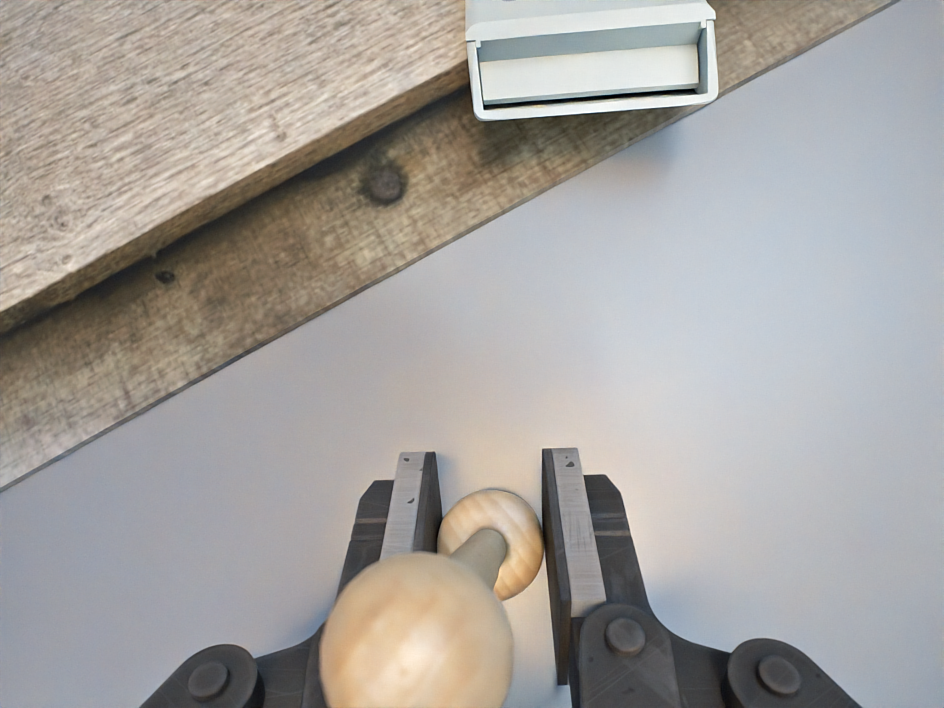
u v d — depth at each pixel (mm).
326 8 175
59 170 173
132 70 178
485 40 135
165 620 145
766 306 146
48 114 178
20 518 155
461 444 147
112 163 171
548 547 114
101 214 168
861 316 143
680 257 151
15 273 167
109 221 167
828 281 146
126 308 161
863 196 149
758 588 133
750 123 157
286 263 159
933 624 128
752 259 149
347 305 157
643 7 133
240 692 80
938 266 144
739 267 149
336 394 153
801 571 133
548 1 141
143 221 166
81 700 143
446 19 170
